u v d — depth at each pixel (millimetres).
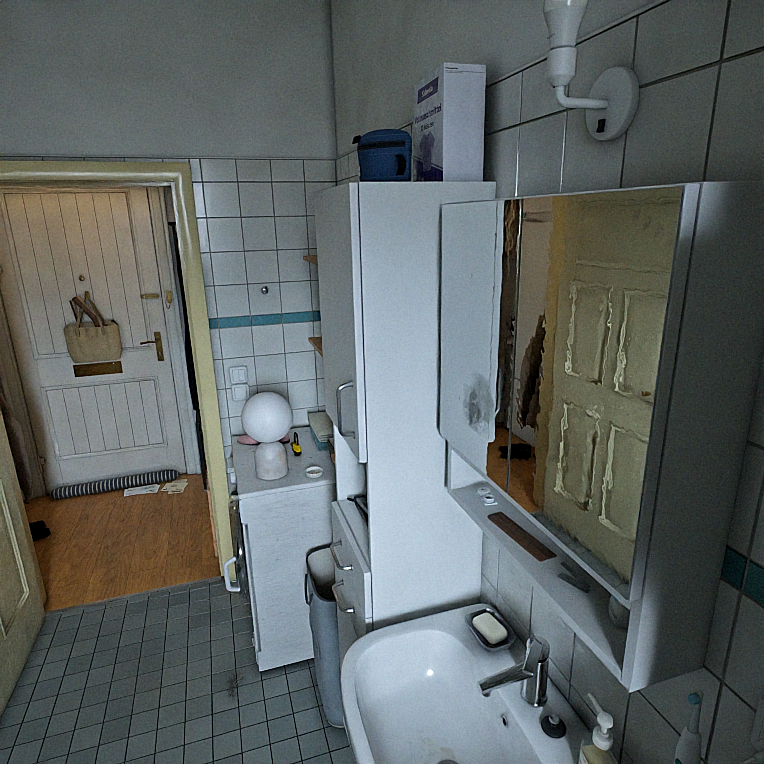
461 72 1101
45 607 2688
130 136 2216
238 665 2304
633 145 790
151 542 3217
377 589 1364
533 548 1022
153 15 2129
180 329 3768
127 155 2231
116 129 2194
